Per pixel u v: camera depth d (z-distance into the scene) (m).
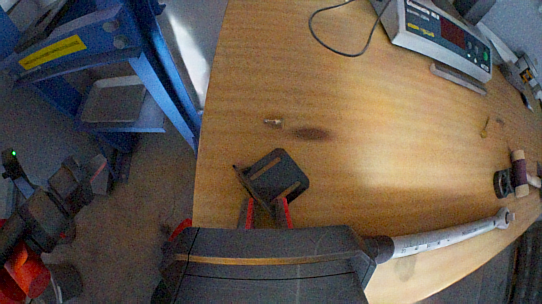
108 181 0.952
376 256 0.152
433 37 0.245
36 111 0.420
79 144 0.702
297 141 0.210
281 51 0.247
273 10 0.276
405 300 0.161
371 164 0.209
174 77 0.576
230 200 0.187
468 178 0.216
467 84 0.271
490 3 0.175
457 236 0.164
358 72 0.248
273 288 0.072
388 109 0.234
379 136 0.220
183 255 0.084
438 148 0.225
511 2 0.195
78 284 0.723
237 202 0.187
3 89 0.239
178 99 0.702
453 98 0.262
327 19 0.280
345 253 0.086
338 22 0.281
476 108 0.267
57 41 0.234
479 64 0.258
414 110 0.239
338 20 0.283
